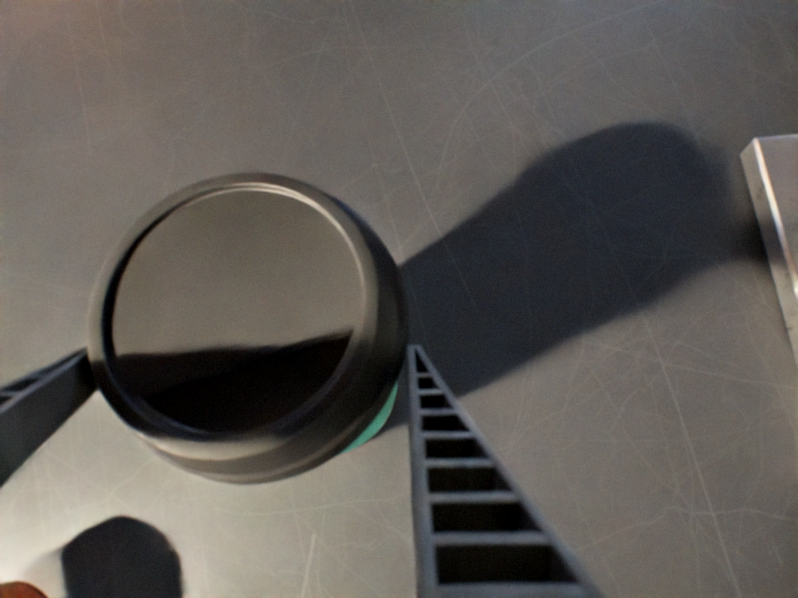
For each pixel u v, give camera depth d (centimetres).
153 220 15.5
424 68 32.5
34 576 25.7
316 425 13.5
